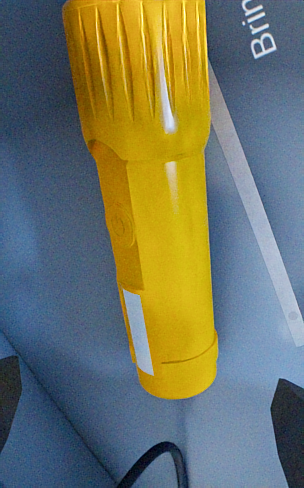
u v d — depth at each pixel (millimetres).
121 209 161
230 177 186
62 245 220
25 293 242
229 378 255
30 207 209
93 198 202
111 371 268
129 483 237
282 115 167
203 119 147
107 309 240
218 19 149
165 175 151
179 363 202
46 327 255
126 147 142
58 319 250
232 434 283
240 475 307
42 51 164
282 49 152
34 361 274
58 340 260
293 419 102
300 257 203
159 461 313
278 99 164
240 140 176
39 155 192
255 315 227
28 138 188
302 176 180
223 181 188
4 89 175
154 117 136
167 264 172
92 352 261
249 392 259
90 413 294
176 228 165
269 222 195
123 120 136
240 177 185
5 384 94
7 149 192
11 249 226
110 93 132
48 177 198
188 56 131
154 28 120
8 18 157
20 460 257
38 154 192
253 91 163
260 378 251
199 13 127
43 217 212
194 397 269
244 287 218
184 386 213
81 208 206
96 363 266
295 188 184
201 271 183
